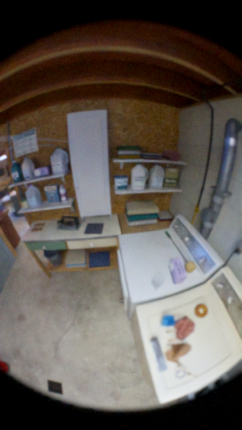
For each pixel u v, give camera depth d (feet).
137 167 3.730
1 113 1.905
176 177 4.124
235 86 0.798
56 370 1.379
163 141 3.826
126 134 3.556
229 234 2.266
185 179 3.990
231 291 1.524
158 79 1.693
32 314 3.258
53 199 3.952
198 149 2.967
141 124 3.407
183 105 3.046
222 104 1.466
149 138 3.720
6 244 5.221
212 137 2.272
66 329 3.098
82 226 4.430
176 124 3.473
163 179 4.276
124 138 3.626
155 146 3.908
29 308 3.461
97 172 3.686
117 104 2.910
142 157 3.691
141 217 4.199
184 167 3.912
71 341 2.682
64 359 1.919
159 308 1.917
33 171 3.339
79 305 4.165
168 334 1.407
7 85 0.879
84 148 3.200
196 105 2.316
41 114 2.556
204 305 1.695
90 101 2.710
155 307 1.946
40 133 2.934
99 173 3.715
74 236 3.933
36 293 4.248
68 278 5.332
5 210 5.743
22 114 2.320
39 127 2.802
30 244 3.734
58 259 5.061
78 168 3.502
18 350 1.478
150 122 3.389
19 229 8.594
